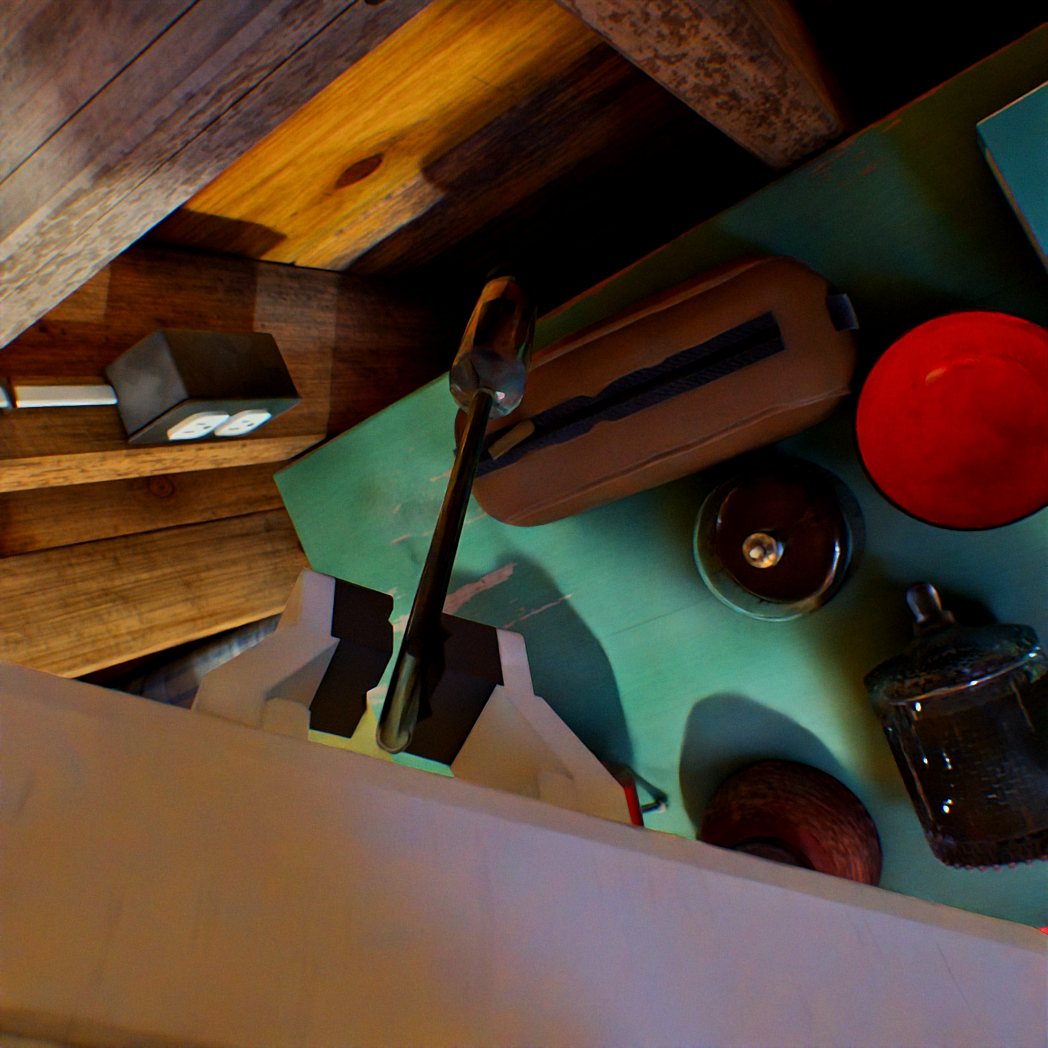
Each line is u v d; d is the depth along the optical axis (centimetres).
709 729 66.1
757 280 50.2
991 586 57.6
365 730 122.9
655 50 38.8
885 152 57.2
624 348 53.3
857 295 58.8
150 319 66.5
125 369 59.7
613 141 86.1
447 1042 9.1
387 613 15.8
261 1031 8.5
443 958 9.8
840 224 58.7
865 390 54.0
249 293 76.4
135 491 114.5
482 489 57.8
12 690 10.2
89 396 58.4
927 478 56.4
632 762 68.8
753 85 46.0
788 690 63.5
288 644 14.0
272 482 134.3
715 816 62.0
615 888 11.6
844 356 50.8
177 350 58.7
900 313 57.9
